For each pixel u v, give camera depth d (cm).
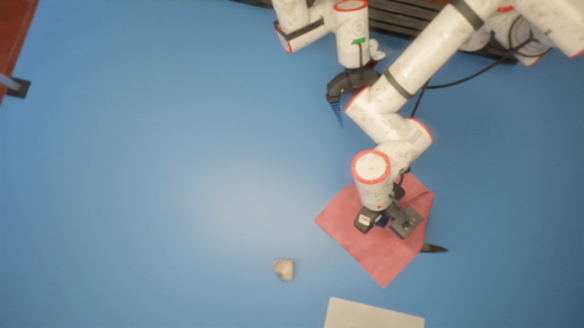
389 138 91.1
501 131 132.7
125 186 127.8
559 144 132.3
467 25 81.3
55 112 131.3
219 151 130.1
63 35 135.8
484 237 127.0
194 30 136.8
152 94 132.9
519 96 134.8
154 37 136.1
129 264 123.9
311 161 130.1
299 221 126.9
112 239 125.0
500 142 132.1
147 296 122.4
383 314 122.6
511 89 135.2
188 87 133.4
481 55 135.8
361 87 100.2
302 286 123.7
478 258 125.9
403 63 87.2
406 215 91.3
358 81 100.9
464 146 131.7
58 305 121.5
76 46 135.2
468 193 129.2
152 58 134.9
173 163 129.2
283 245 125.6
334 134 131.6
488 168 130.6
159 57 135.0
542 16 75.8
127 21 136.9
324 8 106.4
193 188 128.0
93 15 137.1
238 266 124.3
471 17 80.3
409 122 92.3
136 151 129.7
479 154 131.3
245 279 123.7
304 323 121.9
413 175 129.8
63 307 121.5
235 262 124.5
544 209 128.7
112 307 121.7
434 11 135.7
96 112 131.6
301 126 131.9
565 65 136.9
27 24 224.1
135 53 135.1
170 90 133.2
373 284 124.1
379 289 123.9
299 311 122.5
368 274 124.6
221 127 131.4
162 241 125.2
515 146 132.0
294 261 124.9
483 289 124.4
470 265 125.5
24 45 135.0
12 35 222.9
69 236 125.0
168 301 122.3
